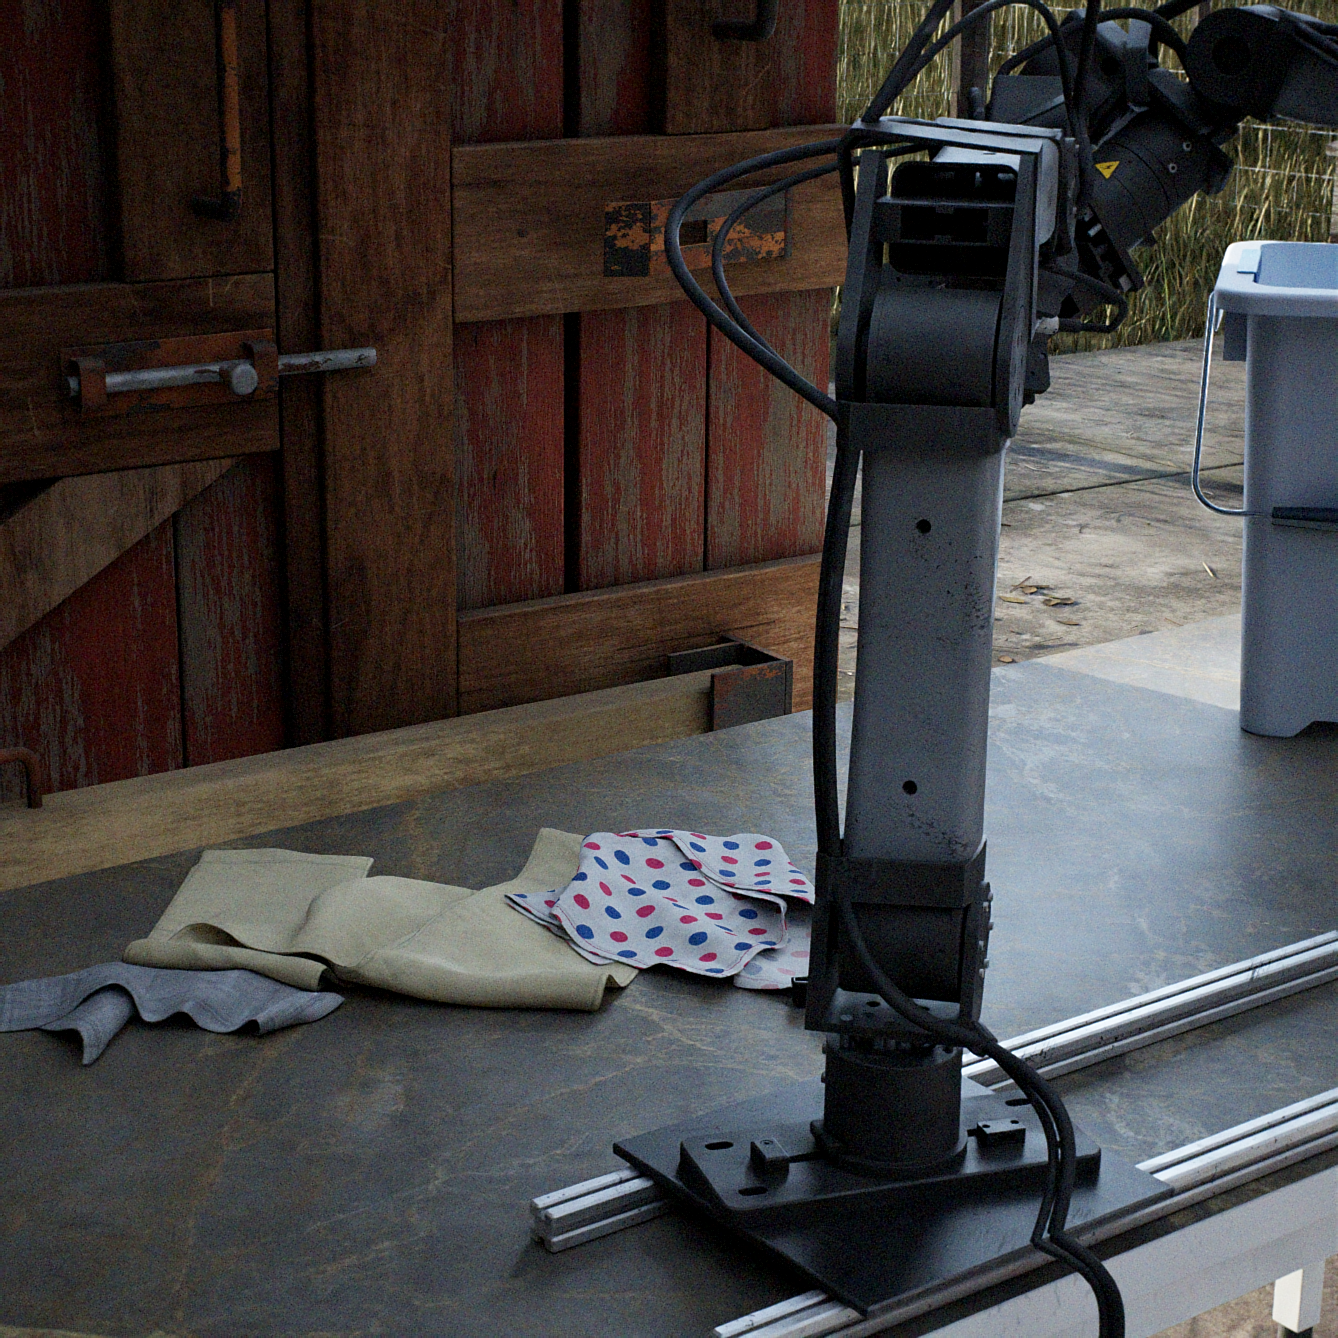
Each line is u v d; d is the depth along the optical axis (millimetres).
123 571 1911
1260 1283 1326
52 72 1790
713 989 1521
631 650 2154
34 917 1614
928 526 1194
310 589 1983
